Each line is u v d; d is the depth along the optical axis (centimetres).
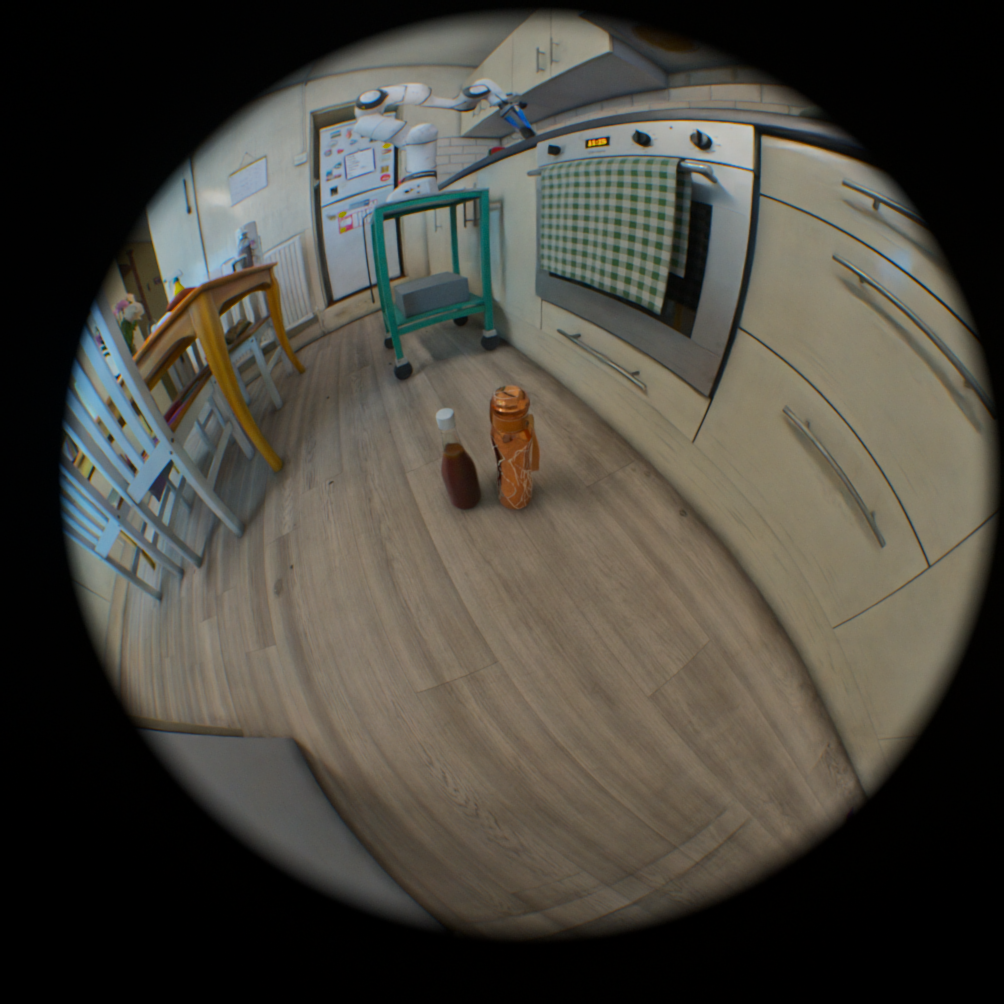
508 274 87.4
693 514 62.9
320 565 52.6
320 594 48.1
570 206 37.2
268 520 58.4
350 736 27.5
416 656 43.1
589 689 40.0
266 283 58.6
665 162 15.9
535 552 57.9
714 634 43.9
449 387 93.2
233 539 51.8
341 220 94.3
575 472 70.7
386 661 41.4
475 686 40.3
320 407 91.1
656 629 46.6
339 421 84.5
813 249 11.2
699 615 47.2
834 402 21.7
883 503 14.4
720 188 15.9
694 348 42.9
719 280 30.1
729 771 18.6
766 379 33.7
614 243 36.4
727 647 41.3
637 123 13.1
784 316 24.2
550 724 35.5
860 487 19.6
